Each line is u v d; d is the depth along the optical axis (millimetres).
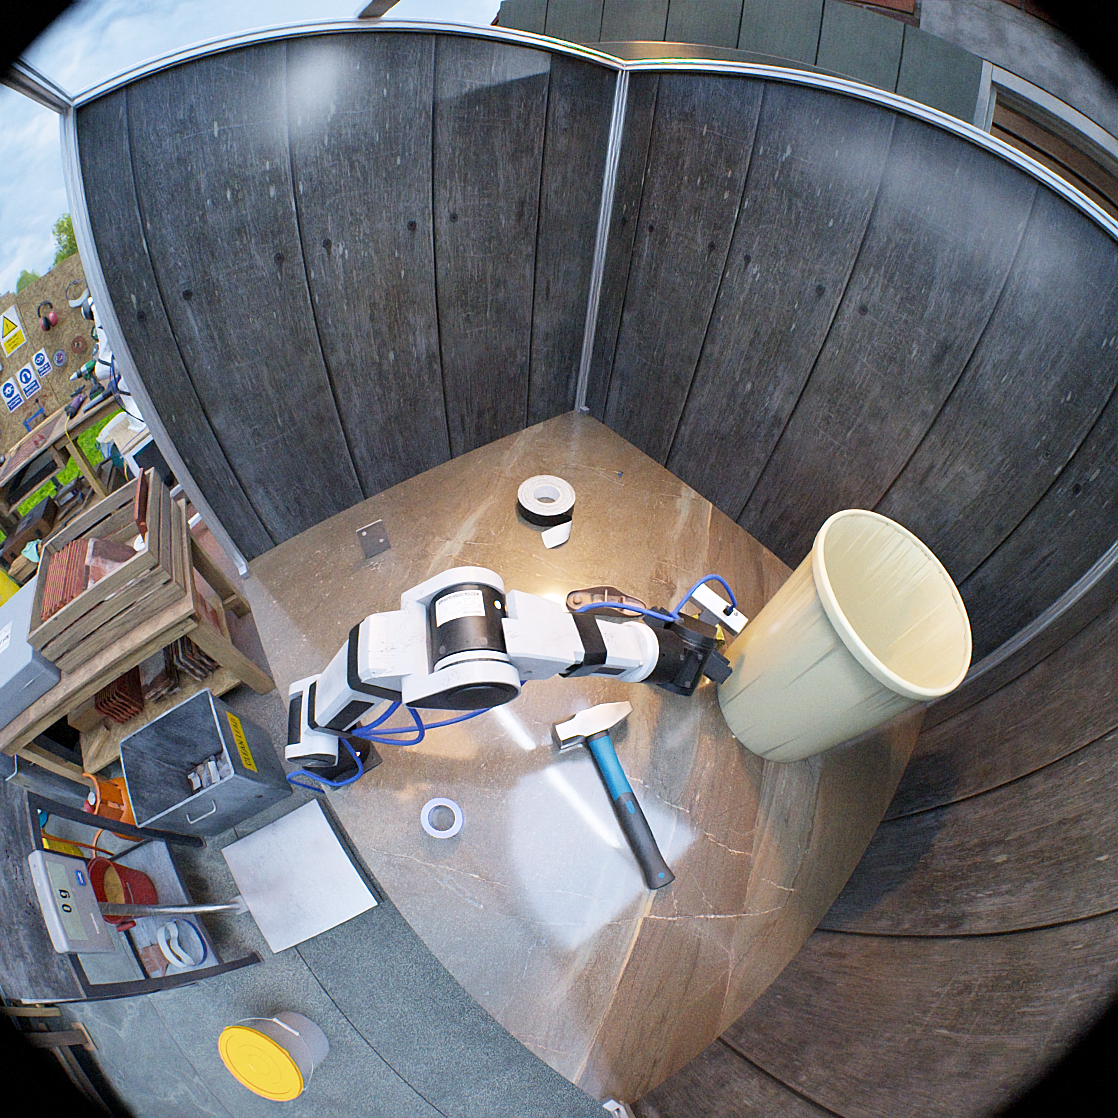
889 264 362
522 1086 493
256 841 876
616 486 881
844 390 525
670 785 503
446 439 848
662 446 912
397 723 530
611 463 931
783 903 378
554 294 763
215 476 529
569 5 355
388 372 651
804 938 336
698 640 405
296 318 476
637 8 320
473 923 365
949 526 459
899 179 271
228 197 285
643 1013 285
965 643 326
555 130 482
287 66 190
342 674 291
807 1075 106
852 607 551
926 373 400
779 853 430
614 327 839
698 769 518
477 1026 650
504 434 957
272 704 1263
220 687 1116
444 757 508
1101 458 197
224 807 827
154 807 693
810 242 436
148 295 290
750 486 770
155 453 1760
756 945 341
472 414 851
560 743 512
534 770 509
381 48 237
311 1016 552
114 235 199
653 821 469
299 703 389
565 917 380
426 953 808
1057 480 274
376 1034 566
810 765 516
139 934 420
